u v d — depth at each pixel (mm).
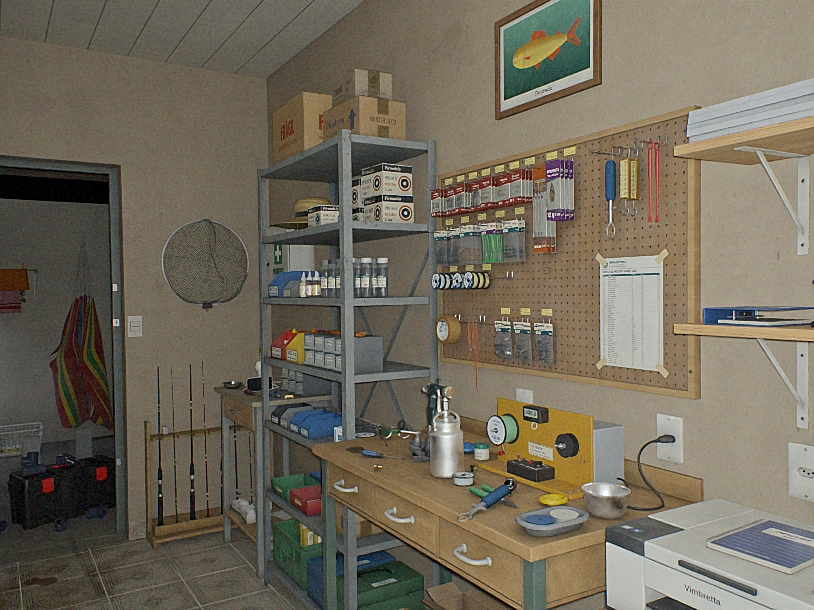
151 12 3264
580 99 2020
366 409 3231
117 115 3841
